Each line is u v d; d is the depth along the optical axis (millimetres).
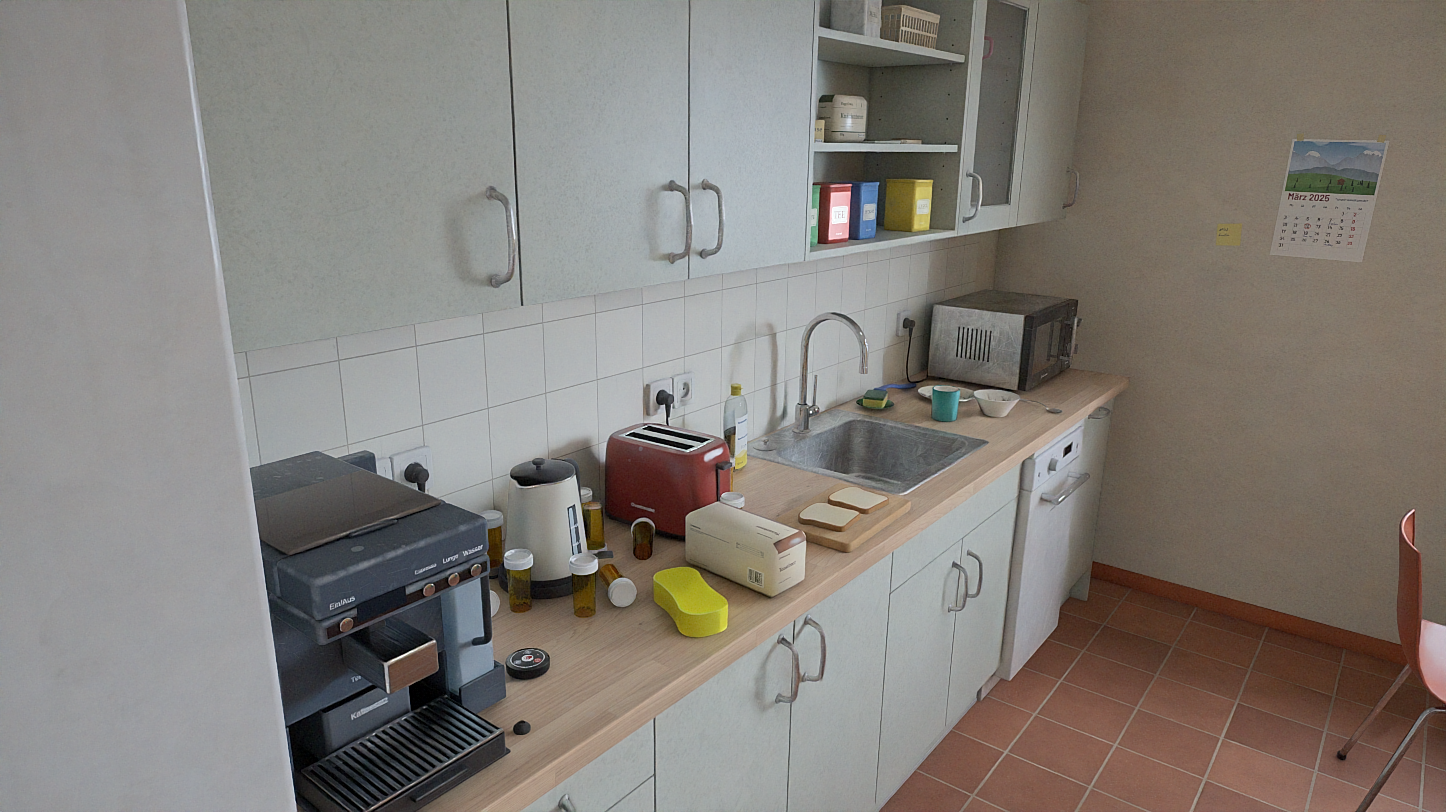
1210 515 3432
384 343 1591
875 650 2065
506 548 1675
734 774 1669
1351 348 3047
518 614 1592
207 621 782
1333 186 2985
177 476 742
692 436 1966
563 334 1919
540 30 1336
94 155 657
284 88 1065
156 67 678
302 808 1110
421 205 1234
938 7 2485
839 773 2031
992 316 3047
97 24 644
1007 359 3045
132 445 711
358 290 1184
